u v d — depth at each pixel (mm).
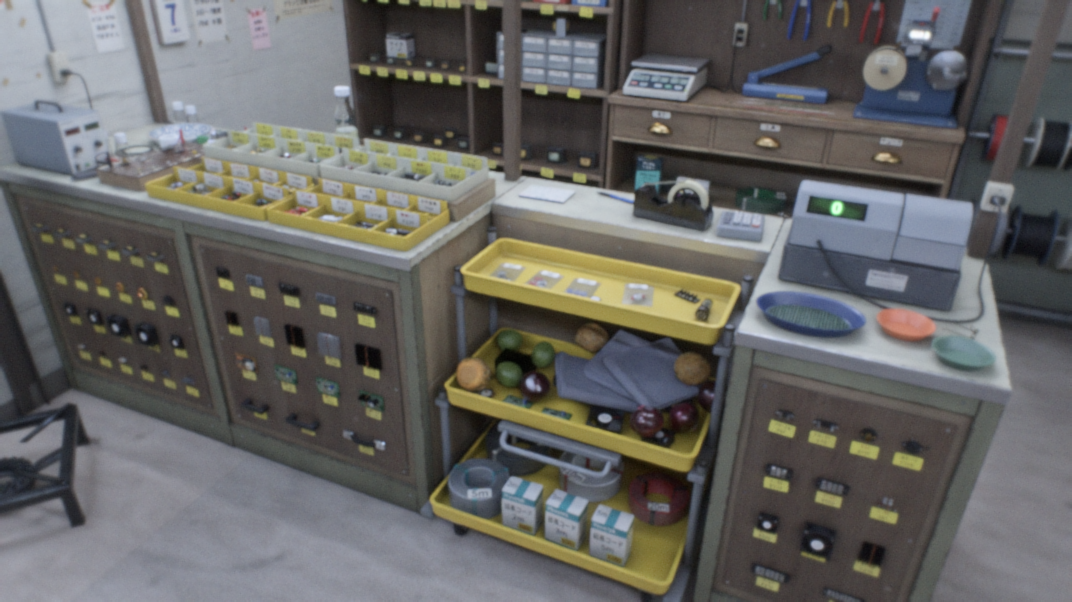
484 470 1930
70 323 2361
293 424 2049
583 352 1980
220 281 1959
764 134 2803
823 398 1380
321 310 1845
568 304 1674
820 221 1477
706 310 1627
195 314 2056
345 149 2006
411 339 1749
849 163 2721
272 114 3121
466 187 1866
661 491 1942
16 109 2118
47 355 2429
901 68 2593
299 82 3227
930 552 1417
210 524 1988
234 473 2165
